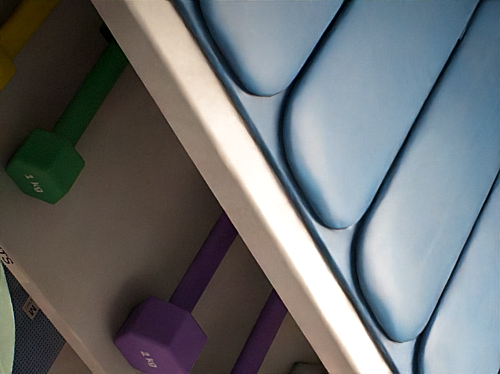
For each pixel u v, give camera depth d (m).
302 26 0.862
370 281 0.956
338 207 0.912
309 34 0.870
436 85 1.028
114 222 1.229
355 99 0.919
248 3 0.812
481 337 1.099
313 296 0.925
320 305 0.932
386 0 0.946
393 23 0.955
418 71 0.989
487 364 1.112
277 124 0.866
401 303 0.988
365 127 0.932
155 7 0.768
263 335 1.362
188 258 1.322
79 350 1.216
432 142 1.013
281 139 0.871
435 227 1.023
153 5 0.766
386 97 0.953
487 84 1.082
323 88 0.887
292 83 0.877
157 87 0.802
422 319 1.020
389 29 0.951
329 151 0.896
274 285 0.929
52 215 1.160
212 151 0.832
